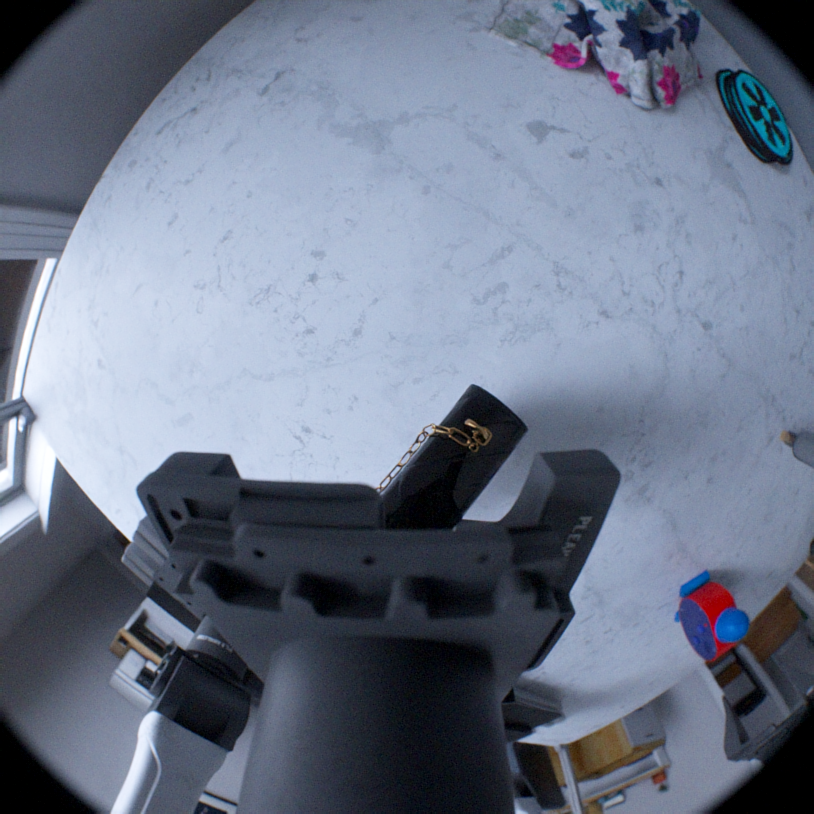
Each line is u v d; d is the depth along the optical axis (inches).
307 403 10.54
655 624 13.68
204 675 7.33
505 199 8.65
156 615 42.00
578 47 6.56
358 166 8.51
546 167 8.27
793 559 13.03
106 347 10.21
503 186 8.54
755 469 10.82
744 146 6.84
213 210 8.88
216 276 9.48
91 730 22.58
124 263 9.32
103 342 10.15
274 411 10.65
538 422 10.47
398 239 9.11
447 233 9.02
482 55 7.17
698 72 5.63
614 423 10.40
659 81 5.97
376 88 7.71
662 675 15.95
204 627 9.62
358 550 2.04
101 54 5.44
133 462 11.55
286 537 2.05
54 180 8.75
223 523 2.46
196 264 9.37
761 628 70.51
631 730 37.39
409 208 8.85
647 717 41.09
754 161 6.96
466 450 6.46
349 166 8.51
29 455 21.83
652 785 34.01
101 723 25.41
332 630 2.15
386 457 10.95
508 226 8.87
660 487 11.07
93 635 38.47
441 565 2.10
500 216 8.80
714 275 8.72
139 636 45.38
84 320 9.91
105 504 12.39
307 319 9.82
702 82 6.22
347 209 8.89
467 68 7.37
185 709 5.89
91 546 48.64
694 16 4.04
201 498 2.48
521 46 6.80
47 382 10.75
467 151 8.27
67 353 10.32
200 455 2.98
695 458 10.70
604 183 8.25
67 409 11.06
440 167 8.46
